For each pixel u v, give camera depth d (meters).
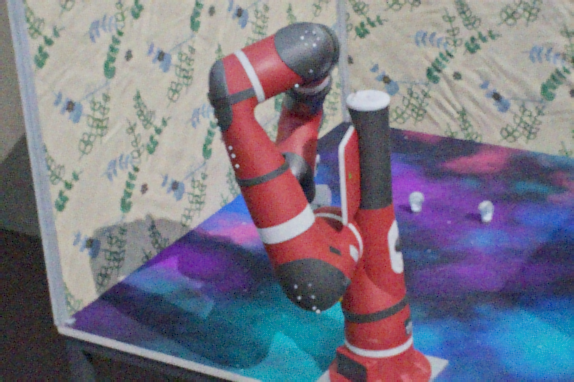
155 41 3.546
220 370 3.202
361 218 2.942
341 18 4.250
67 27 3.264
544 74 4.012
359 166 2.899
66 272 3.408
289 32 2.696
